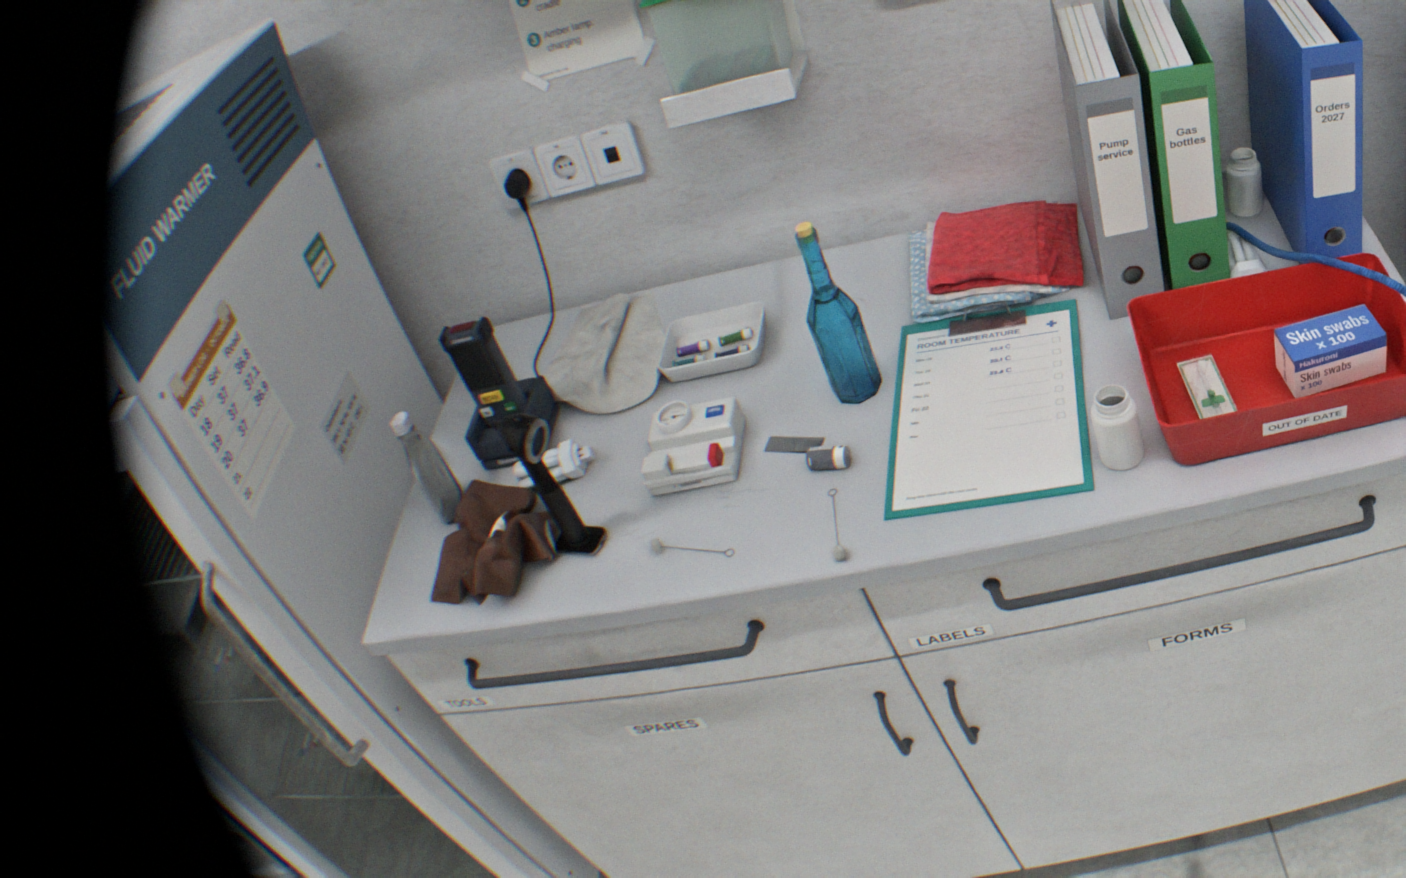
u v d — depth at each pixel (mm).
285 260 918
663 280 1419
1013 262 1356
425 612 895
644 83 1248
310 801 1093
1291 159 1347
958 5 1353
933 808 1333
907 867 1417
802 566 1009
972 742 1206
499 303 1329
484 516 982
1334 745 1512
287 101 934
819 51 1320
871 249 1459
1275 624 1287
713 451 1086
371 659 950
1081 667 1230
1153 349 1274
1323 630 1324
